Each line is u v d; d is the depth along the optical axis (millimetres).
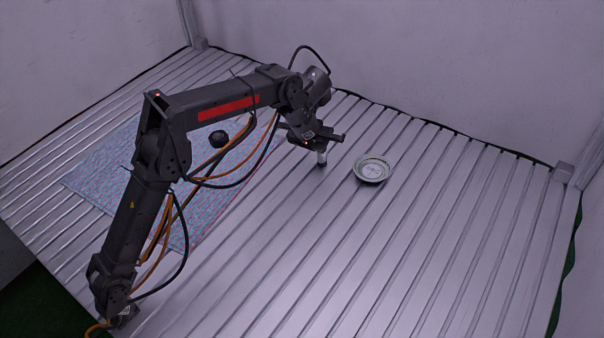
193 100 586
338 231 843
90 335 1593
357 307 720
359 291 756
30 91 1040
